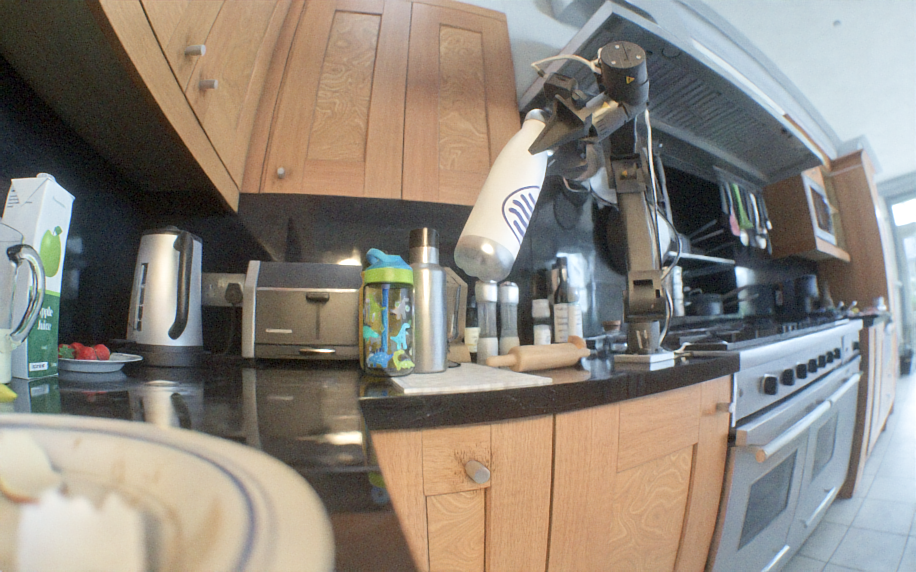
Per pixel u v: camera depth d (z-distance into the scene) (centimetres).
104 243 61.2
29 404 12.6
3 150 23.6
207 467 9.3
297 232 93.8
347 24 107.0
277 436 19.1
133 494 7.7
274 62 96.5
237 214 89.0
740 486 52.5
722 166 148.8
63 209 24.7
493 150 115.9
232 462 10.0
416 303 53.6
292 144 96.0
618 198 68.3
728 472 52.9
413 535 35.9
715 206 164.6
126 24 23.5
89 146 49.2
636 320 62.4
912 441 89.7
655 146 139.4
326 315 71.5
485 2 129.4
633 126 58.3
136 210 75.7
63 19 19.1
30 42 18.3
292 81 98.0
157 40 31.6
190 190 83.3
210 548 5.2
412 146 107.3
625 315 62.5
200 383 35.4
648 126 53.8
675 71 95.2
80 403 17.0
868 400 90.8
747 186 167.7
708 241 170.5
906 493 57.2
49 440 7.3
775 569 59.9
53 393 17.1
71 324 48.4
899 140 211.7
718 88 96.3
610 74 40.3
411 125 108.2
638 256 61.5
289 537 6.1
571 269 118.8
